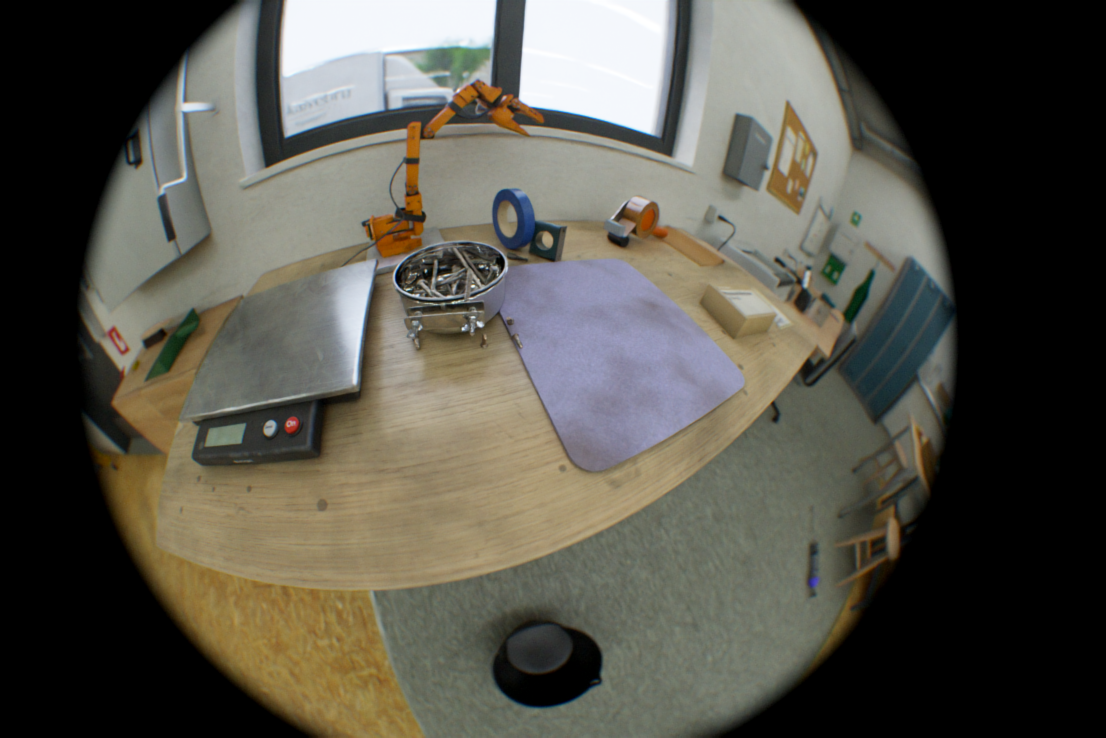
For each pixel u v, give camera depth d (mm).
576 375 295
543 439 241
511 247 526
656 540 809
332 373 227
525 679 377
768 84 383
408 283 372
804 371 929
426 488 198
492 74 451
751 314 350
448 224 631
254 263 453
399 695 268
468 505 191
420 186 535
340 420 234
